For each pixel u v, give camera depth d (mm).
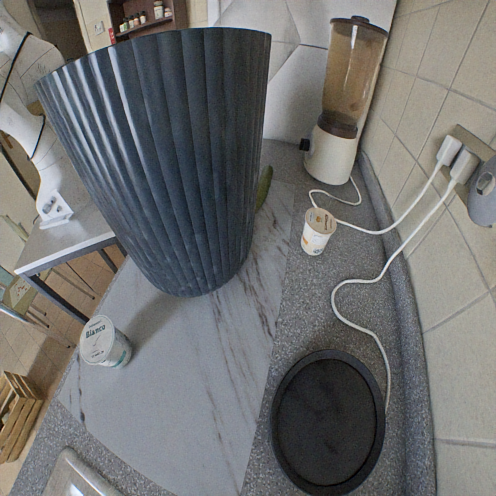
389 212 401
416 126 305
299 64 494
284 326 292
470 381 123
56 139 313
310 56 466
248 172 188
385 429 170
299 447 178
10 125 212
